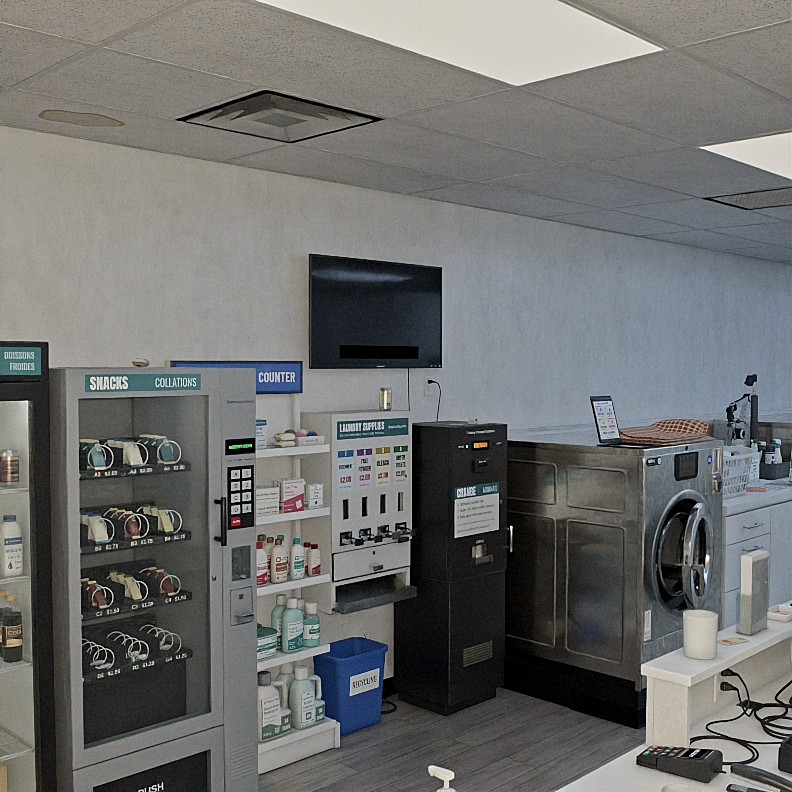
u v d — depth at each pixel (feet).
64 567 10.563
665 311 24.151
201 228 14.420
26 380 10.228
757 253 26.548
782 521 19.610
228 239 14.771
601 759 14.625
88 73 10.079
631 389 23.102
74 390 10.475
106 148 13.283
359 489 15.730
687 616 7.768
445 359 18.356
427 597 16.600
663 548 18.404
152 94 10.897
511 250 19.694
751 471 21.255
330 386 16.321
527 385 20.190
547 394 20.698
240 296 14.959
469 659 16.636
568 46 9.187
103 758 10.822
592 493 16.474
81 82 10.403
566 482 16.838
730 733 7.846
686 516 16.991
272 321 15.414
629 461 15.945
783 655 9.300
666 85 10.506
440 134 12.851
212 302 14.596
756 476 21.455
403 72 10.090
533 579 17.410
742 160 14.310
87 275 13.140
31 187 12.541
